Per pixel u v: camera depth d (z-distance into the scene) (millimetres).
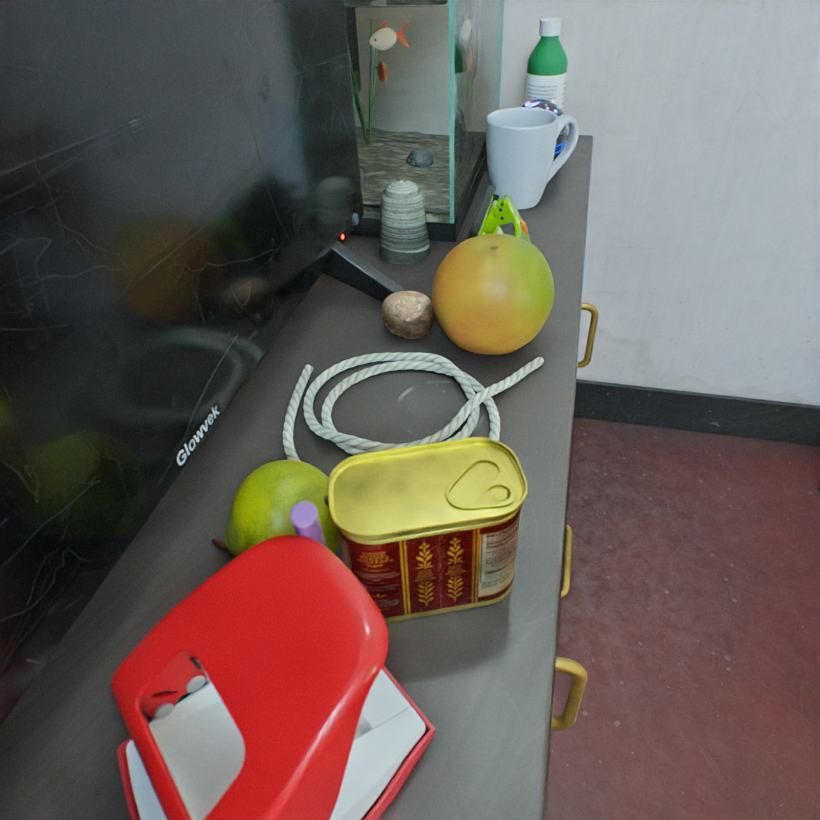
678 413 1313
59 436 286
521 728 314
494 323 505
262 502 346
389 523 313
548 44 854
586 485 1233
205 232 381
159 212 336
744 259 1090
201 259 381
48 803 296
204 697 293
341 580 256
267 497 347
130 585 387
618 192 1068
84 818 291
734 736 870
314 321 609
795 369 1200
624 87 966
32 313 263
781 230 1046
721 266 1107
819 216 1018
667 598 1037
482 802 289
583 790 827
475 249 511
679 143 998
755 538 1121
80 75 272
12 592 271
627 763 850
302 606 250
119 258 310
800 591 1037
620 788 827
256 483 355
